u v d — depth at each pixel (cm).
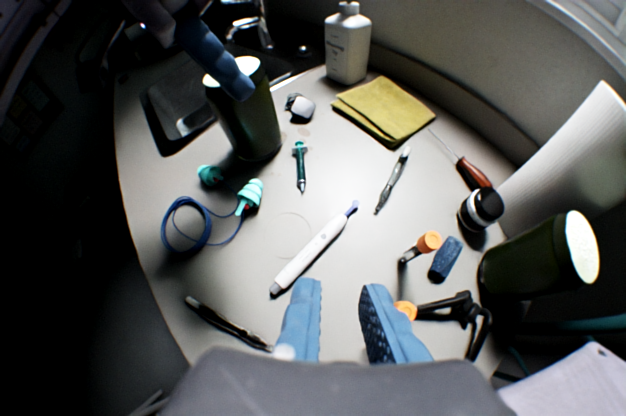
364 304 9.9
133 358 86.6
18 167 53.7
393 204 25.5
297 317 7.0
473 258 21.7
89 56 64.1
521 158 25.4
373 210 25.3
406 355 5.1
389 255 22.8
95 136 103.3
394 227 24.2
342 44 28.9
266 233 24.8
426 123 31.1
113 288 107.2
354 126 31.5
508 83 20.8
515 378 34.5
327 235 22.6
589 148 8.2
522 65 16.9
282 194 27.0
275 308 21.1
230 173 29.0
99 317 96.9
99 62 8.2
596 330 8.8
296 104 31.0
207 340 19.6
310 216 25.5
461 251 22.2
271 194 27.1
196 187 28.5
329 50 32.0
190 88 57.1
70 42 46.6
